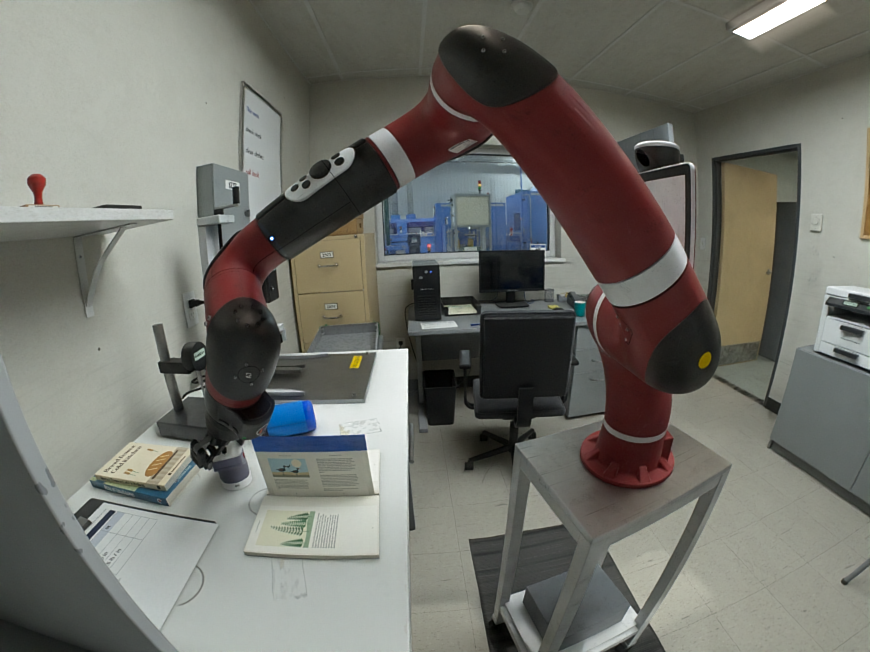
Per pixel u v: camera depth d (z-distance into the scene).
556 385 1.545
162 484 0.466
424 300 2.242
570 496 0.543
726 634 0.694
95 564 0.156
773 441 1.556
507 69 0.263
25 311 0.394
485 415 1.668
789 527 1.006
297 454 0.504
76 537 0.148
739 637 0.668
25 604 0.168
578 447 0.685
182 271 0.958
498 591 0.867
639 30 1.421
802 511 1.058
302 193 0.409
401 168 0.429
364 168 0.411
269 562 0.384
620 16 1.327
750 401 2.156
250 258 0.425
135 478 0.465
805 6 0.781
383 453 0.669
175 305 0.918
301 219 0.417
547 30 1.595
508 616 0.821
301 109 2.143
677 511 1.325
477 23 1.572
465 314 2.388
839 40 0.934
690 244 0.396
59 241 0.470
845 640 0.514
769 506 1.162
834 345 1.176
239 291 0.382
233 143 1.248
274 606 0.316
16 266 0.374
